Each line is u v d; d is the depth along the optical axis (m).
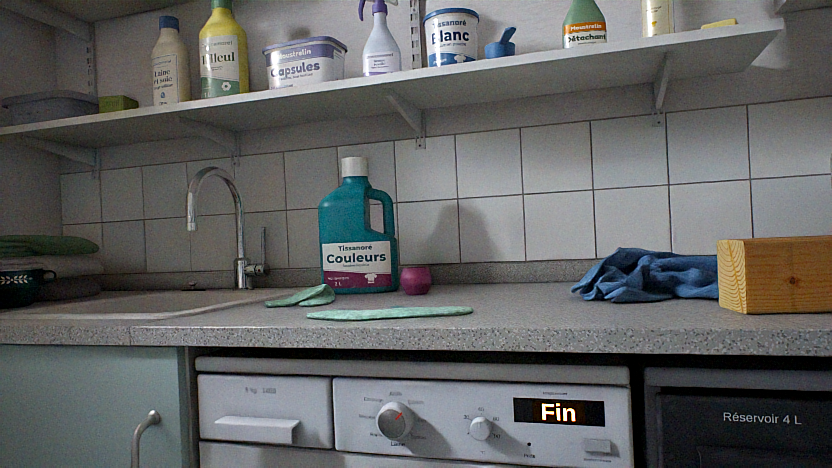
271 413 0.792
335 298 1.105
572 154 1.239
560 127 1.246
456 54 1.121
